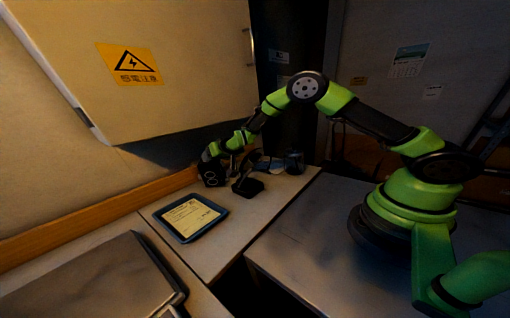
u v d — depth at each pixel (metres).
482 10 1.014
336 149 2.071
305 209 0.483
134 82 0.341
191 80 0.430
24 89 0.322
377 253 0.326
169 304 0.255
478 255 0.131
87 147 0.415
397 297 0.271
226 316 0.258
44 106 0.346
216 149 0.425
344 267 0.321
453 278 0.151
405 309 0.256
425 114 1.418
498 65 1.083
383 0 1.221
